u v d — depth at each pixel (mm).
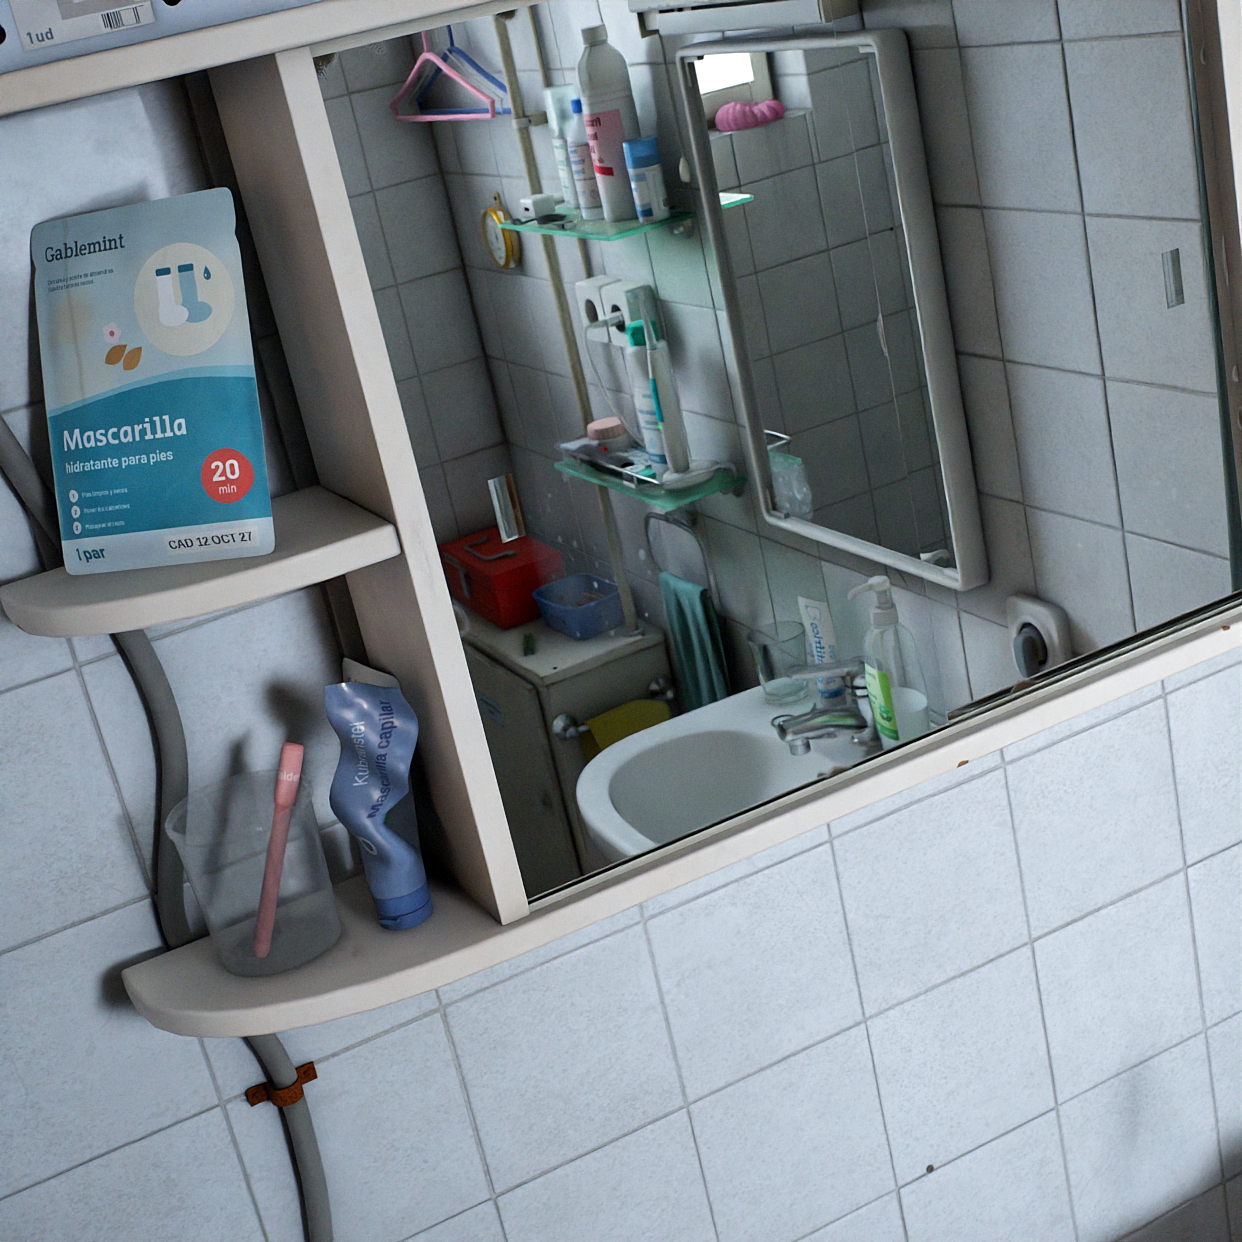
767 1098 1417
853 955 1423
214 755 1174
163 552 1042
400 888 1120
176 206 1021
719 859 1151
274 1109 1246
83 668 1128
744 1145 1418
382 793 1112
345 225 976
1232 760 1542
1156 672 1266
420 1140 1298
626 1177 1378
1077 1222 1585
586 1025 1335
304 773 1202
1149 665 1262
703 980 1369
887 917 1427
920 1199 1504
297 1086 1228
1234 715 1532
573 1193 1361
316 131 959
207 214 1014
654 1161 1385
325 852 1220
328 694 1101
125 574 1043
